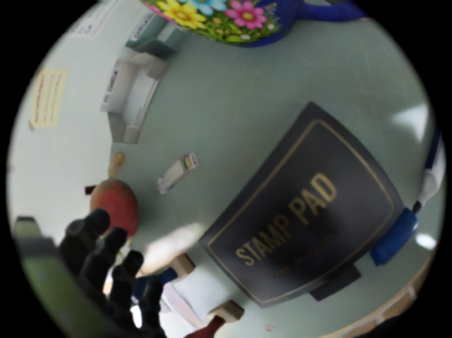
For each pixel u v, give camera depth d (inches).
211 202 4.06
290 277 2.24
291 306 2.85
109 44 4.20
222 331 4.95
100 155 11.72
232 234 2.92
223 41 2.28
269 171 2.36
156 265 7.44
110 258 2.03
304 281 2.07
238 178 3.50
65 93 3.87
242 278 2.90
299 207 2.12
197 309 5.72
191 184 4.45
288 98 2.55
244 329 4.01
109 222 2.08
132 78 7.53
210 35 1.97
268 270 2.51
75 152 8.42
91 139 9.57
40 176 4.55
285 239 2.29
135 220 6.09
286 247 2.28
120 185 5.70
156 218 6.17
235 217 2.84
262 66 2.70
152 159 5.81
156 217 6.15
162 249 6.37
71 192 9.83
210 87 3.66
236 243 2.89
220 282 4.31
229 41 2.23
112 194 5.04
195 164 4.12
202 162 4.09
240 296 3.88
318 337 2.08
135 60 5.15
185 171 4.06
